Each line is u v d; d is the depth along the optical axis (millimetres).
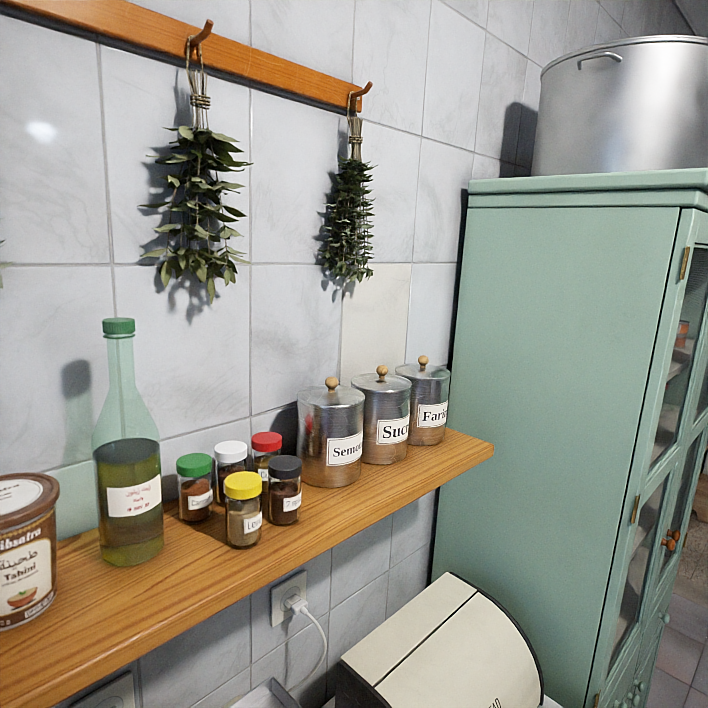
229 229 655
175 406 699
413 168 969
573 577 1034
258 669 930
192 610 516
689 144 915
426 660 927
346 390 799
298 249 803
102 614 500
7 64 492
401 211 969
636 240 869
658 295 856
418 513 1243
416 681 885
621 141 921
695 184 790
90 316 594
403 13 869
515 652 1012
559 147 1001
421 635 978
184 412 711
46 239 545
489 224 1064
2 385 542
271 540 634
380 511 730
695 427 1323
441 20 944
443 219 1075
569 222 946
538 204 979
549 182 951
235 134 683
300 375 860
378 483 795
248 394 787
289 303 811
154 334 656
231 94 667
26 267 538
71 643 464
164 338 667
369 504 731
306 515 695
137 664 738
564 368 990
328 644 1077
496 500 1143
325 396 765
